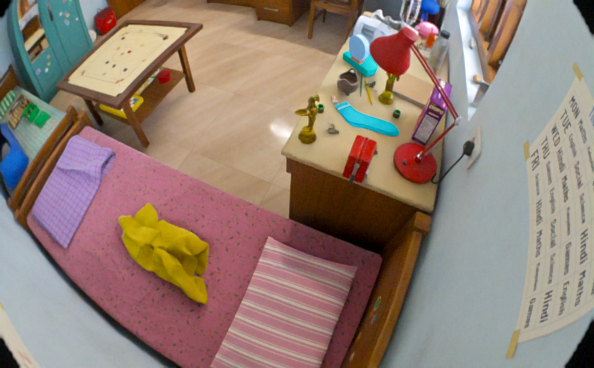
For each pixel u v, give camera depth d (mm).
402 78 1208
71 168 1229
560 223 255
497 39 858
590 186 191
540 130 376
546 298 223
